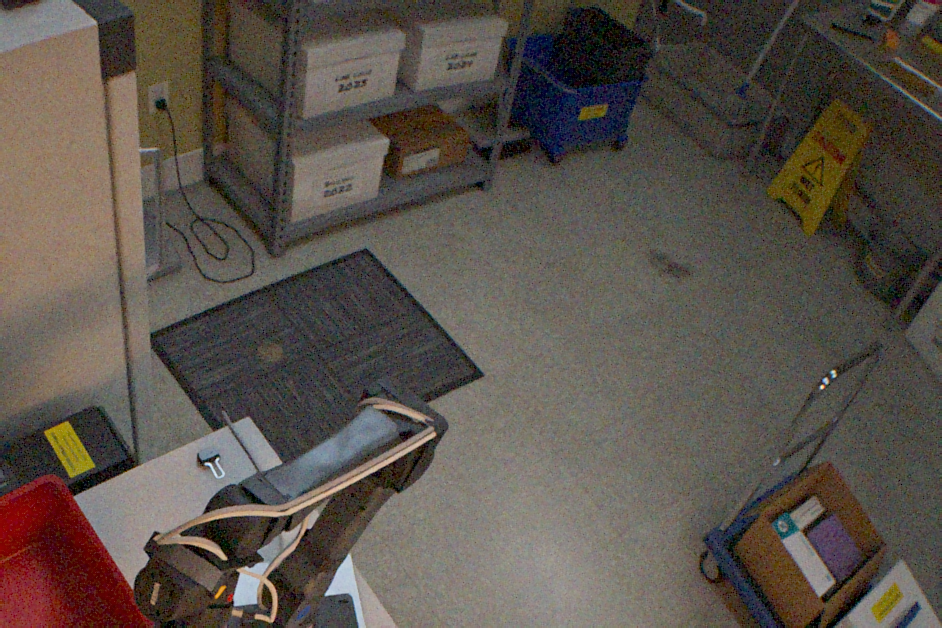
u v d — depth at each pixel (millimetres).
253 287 2940
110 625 1472
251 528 1028
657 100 3516
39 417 2063
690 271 3071
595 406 2779
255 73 2599
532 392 2792
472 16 2456
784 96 3300
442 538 2579
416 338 2858
